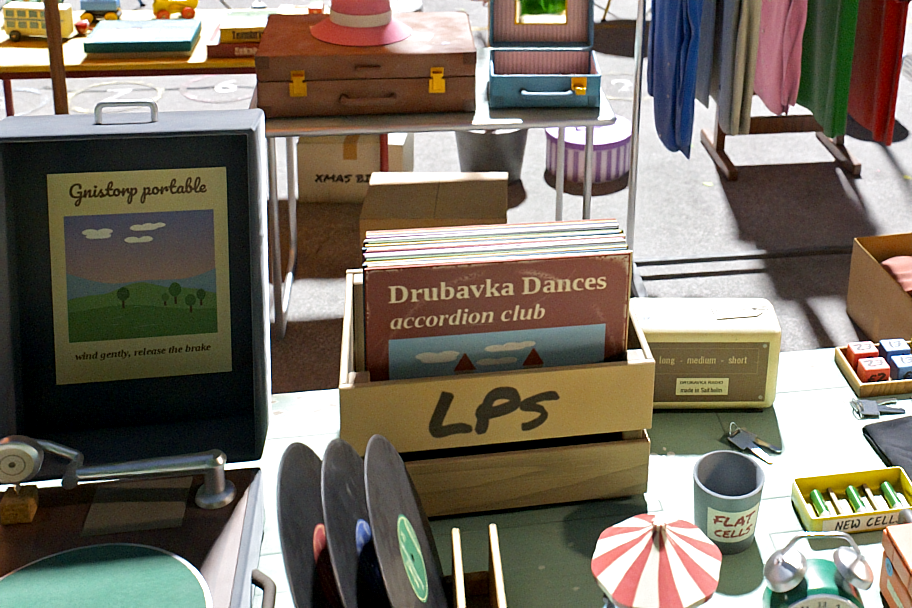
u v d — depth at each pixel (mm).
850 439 1565
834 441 1559
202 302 1397
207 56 3480
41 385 1367
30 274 1351
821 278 3493
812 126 4348
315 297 3246
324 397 1596
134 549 1163
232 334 1409
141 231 1372
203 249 1390
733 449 1532
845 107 3196
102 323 1374
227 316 1405
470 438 1349
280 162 4098
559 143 3538
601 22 5927
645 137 4487
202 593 1113
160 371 1395
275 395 1595
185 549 1199
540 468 1382
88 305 1368
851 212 3940
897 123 4765
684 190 4042
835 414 1617
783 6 3134
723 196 4011
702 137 4452
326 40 2913
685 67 3065
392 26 2973
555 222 1433
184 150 1373
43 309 1358
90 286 1366
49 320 1361
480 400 1338
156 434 1378
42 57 3417
